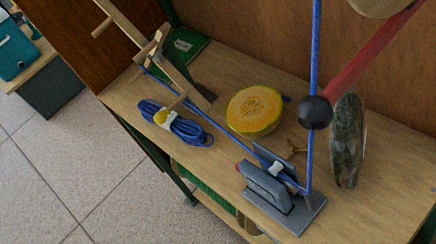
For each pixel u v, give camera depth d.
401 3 0.343
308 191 0.687
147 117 1.063
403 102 0.786
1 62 2.204
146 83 1.182
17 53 2.245
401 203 0.746
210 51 1.179
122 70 1.248
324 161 0.847
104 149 2.235
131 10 1.173
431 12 0.585
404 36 0.656
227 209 1.360
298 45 0.900
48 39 1.034
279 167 0.728
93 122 2.400
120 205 1.968
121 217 1.923
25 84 2.334
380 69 0.761
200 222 1.776
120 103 1.164
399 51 0.690
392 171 0.788
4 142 2.550
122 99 1.172
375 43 0.358
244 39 1.063
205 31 1.203
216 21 1.101
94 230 1.927
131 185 2.022
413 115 0.794
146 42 0.874
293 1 0.795
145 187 1.987
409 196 0.749
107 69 1.206
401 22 0.380
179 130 0.977
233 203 0.854
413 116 0.796
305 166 0.854
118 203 1.979
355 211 0.763
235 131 0.909
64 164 2.262
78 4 1.049
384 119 0.863
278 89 1.008
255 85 0.940
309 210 0.775
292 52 0.940
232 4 0.972
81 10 1.063
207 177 0.915
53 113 2.553
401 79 0.740
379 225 0.734
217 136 0.978
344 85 0.350
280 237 0.778
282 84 1.014
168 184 1.954
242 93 0.938
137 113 1.116
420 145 0.802
